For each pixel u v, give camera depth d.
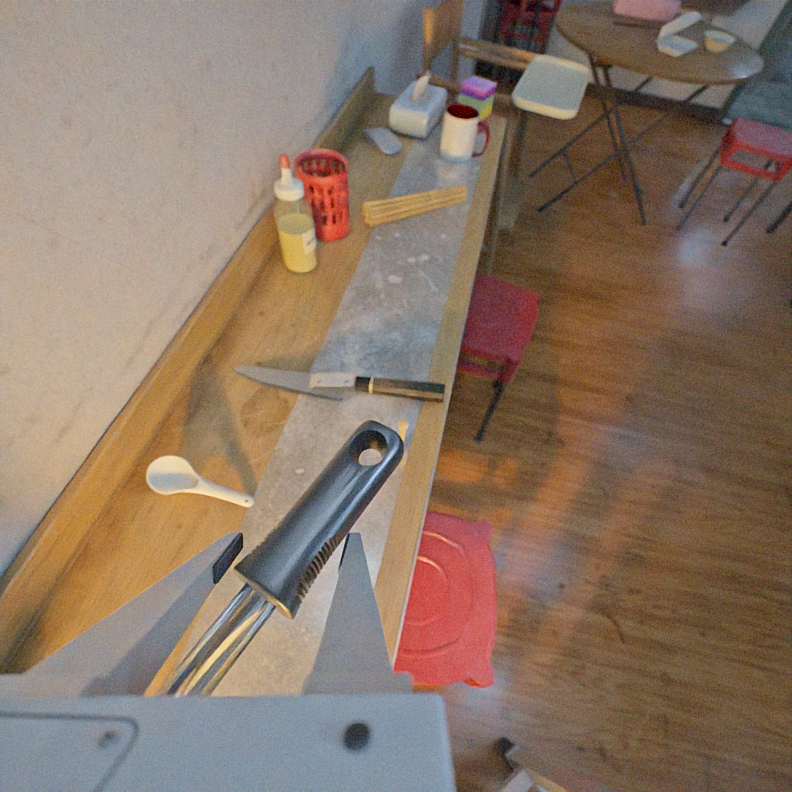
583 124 2.967
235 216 0.693
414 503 0.565
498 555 1.300
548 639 1.187
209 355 0.665
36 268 0.391
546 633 1.195
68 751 0.087
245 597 0.205
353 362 0.682
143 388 0.553
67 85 0.381
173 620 0.157
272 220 0.786
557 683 1.132
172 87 0.501
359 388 0.637
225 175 0.642
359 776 0.084
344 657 0.131
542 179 2.518
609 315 1.930
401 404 0.647
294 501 0.551
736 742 1.097
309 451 0.591
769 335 1.956
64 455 0.469
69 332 0.440
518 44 3.077
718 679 1.172
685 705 1.131
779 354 1.894
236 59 0.605
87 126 0.408
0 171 0.344
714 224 2.424
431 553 0.827
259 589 0.194
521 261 2.083
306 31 0.785
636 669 1.167
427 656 0.732
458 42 1.564
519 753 0.942
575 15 1.862
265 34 0.660
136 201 0.487
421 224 0.897
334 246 0.834
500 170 1.525
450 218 0.918
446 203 0.928
